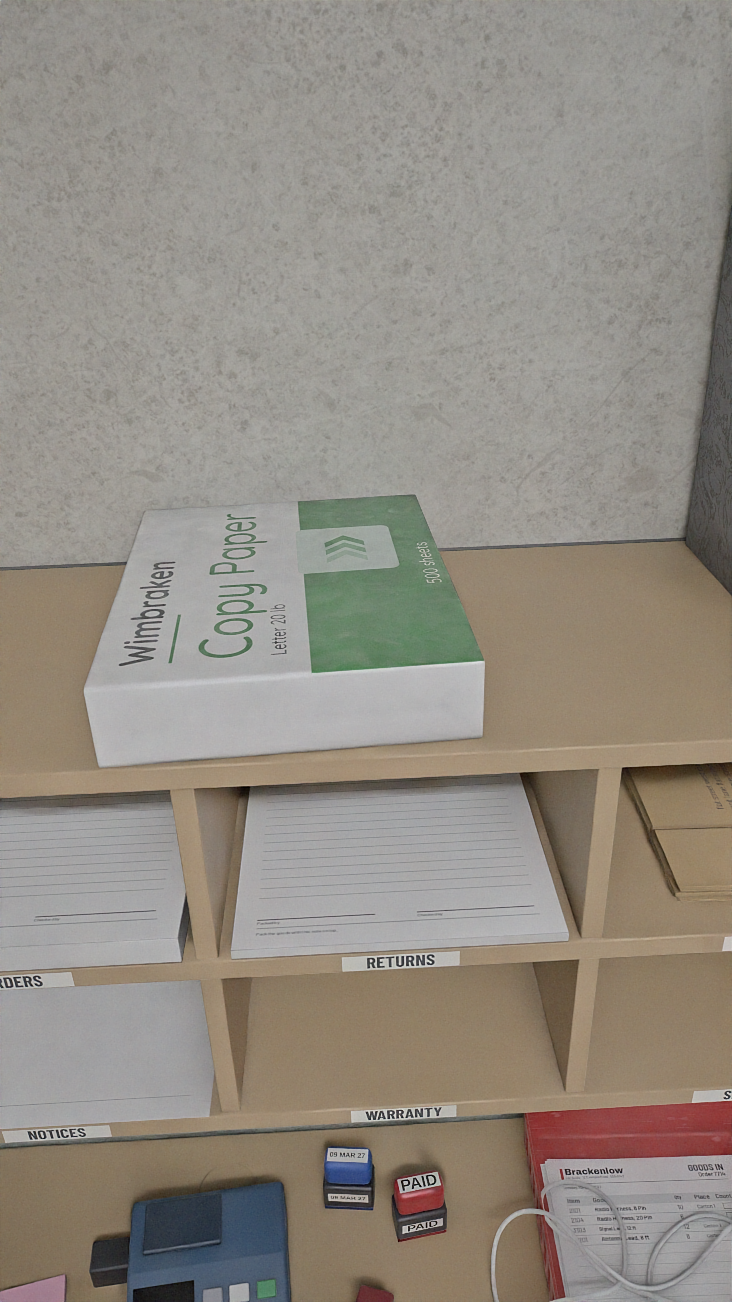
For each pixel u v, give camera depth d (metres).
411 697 0.521
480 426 0.749
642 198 0.676
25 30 0.613
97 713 0.507
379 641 0.537
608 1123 1.106
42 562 0.787
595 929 0.599
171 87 0.632
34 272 0.682
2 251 0.674
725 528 0.698
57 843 0.667
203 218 0.670
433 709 0.527
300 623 0.561
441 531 0.789
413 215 0.675
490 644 0.639
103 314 0.697
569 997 0.643
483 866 0.652
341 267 0.689
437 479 0.768
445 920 0.608
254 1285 0.937
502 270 0.695
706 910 0.621
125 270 0.684
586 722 0.551
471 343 0.718
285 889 0.638
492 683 0.594
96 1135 0.667
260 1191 1.005
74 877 0.635
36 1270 1.002
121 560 0.789
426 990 0.757
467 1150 1.107
